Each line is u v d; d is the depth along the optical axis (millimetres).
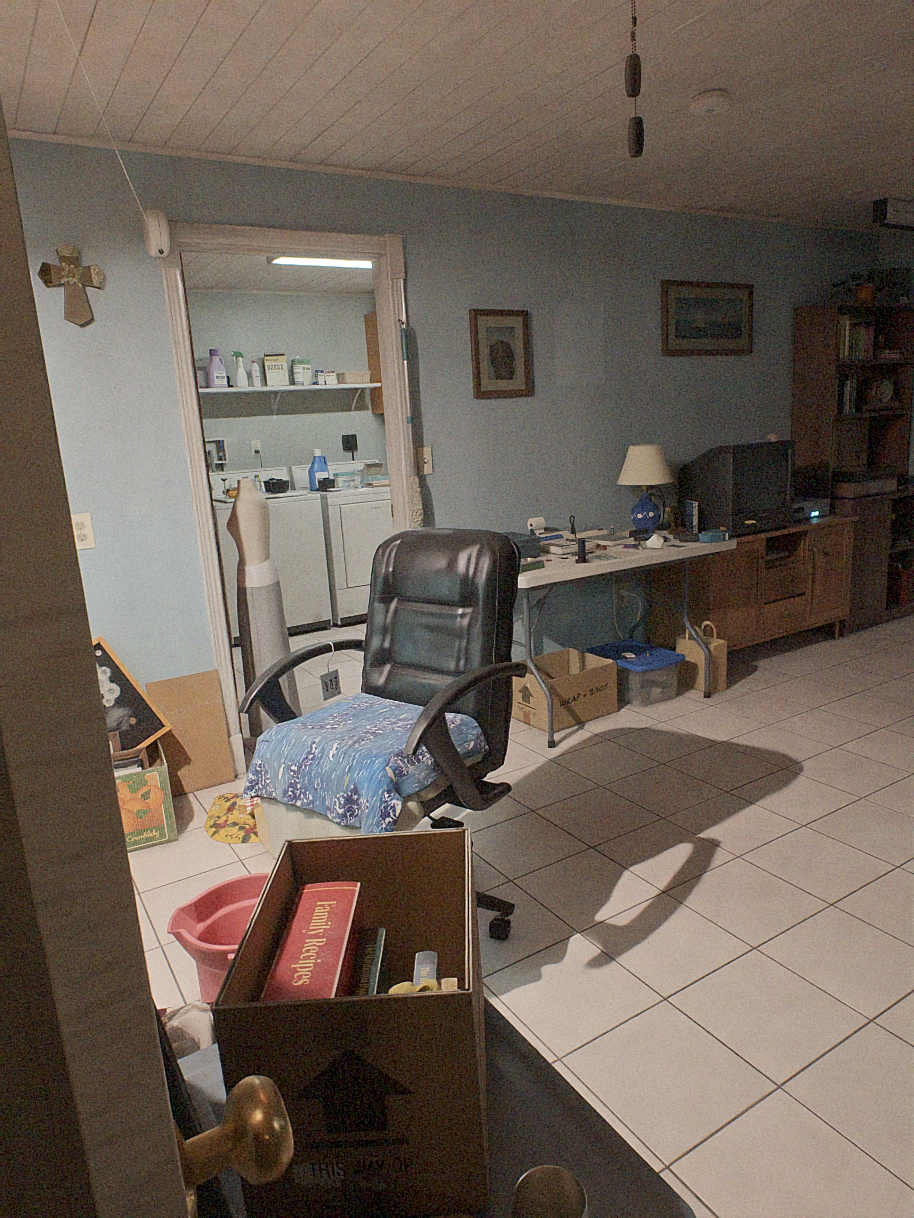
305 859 1210
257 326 5677
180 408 2923
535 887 2354
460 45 2137
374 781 1784
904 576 4906
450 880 1216
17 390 275
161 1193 352
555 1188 899
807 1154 1469
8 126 2497
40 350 277
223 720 3159
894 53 2346
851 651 4369
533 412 3746
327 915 1102
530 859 2504
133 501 2898
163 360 2874
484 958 2056
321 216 3085
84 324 2726
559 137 2890
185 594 3047
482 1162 908
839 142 3133
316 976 980
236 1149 427
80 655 299
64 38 1975
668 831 2621
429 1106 890
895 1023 1764
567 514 3950
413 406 3419
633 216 3866
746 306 4342
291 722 2052
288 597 5304
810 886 2279
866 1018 1783
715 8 2019
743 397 4468
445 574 2147
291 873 1202
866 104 2743
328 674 2291
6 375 272
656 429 4166
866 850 2444
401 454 3424
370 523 5501
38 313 2651
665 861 2449
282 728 2010
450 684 1859
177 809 2983
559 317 3736
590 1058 1718
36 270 2628
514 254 3557
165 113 2468
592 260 3782
